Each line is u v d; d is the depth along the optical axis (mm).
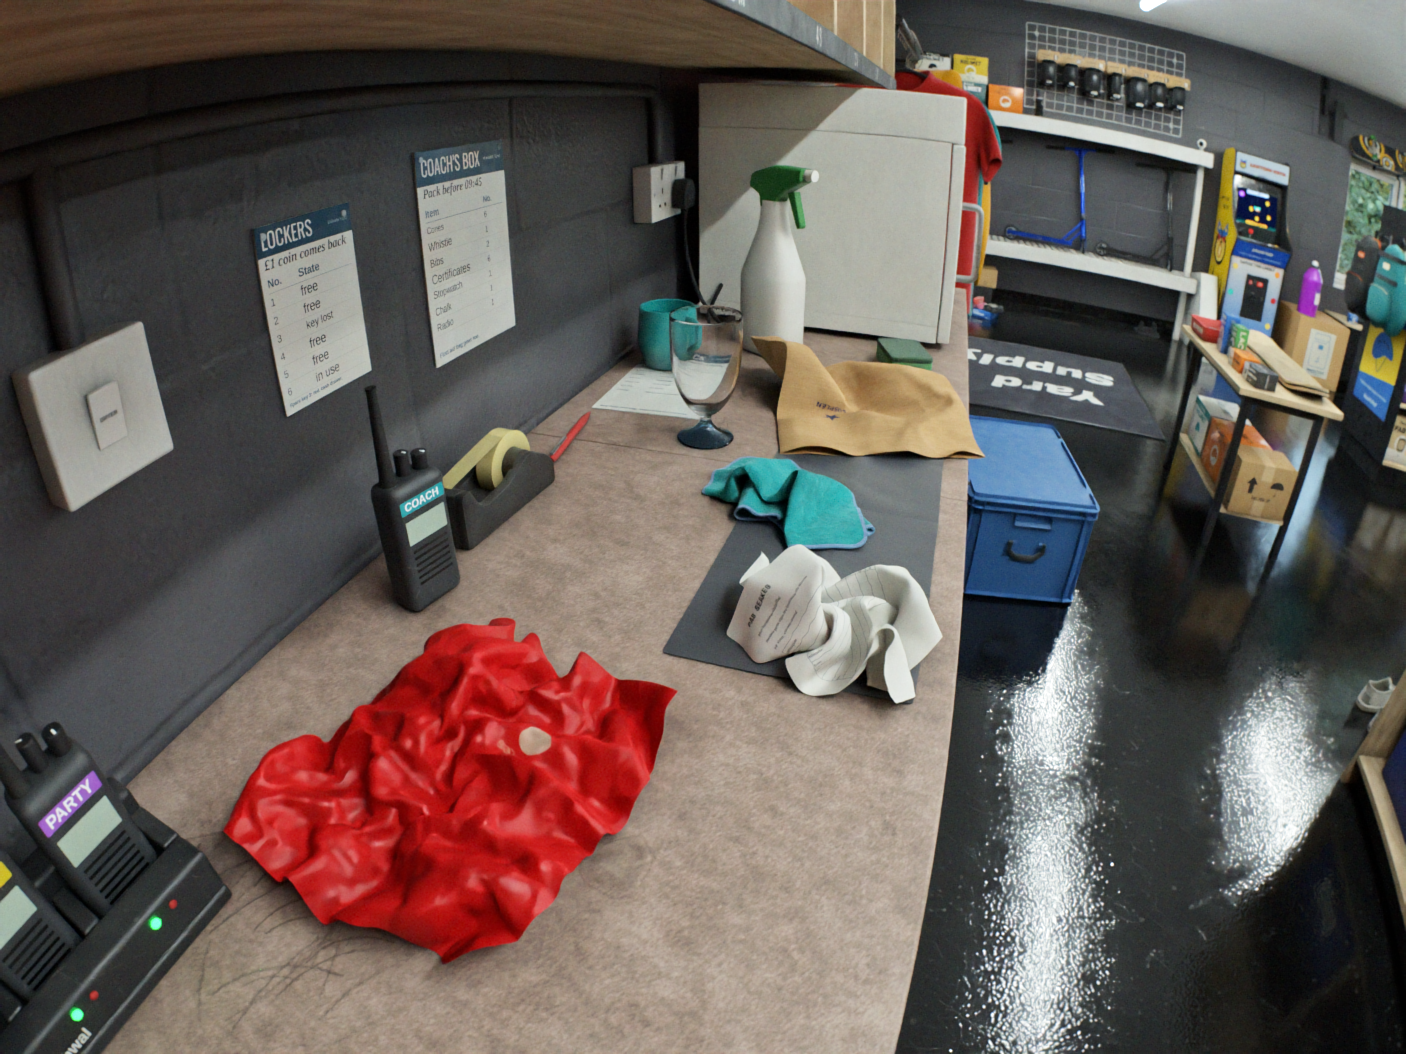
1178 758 1483
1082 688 1730
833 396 924
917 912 360
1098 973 1063
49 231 302
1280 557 2184
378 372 639
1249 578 2087
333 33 394
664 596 619
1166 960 1049
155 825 347
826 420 910
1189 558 2212
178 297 422
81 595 385
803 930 357
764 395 997
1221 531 2355
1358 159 3522
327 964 331
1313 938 978
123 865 312
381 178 582
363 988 321
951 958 1149
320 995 314
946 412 871
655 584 633
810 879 385
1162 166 4218
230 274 460
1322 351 3848
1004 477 2046
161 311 412
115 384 355
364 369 616
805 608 522
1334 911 1012
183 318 430
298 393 548
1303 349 3916
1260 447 2188
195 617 483
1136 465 2828
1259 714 1558
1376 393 2671
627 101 985
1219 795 1364
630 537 697
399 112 579
